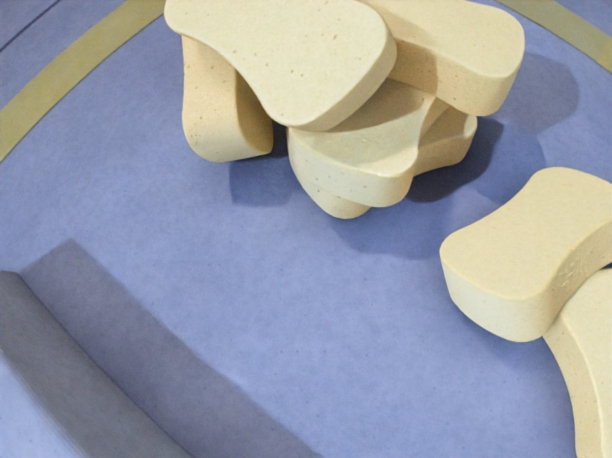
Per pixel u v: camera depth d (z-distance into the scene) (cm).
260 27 28.2
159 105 47.3
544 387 38.3
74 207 43.7
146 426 35.8
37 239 42.8
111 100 47.9
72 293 41.0
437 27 31.6
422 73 33.5
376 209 43.1
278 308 40.4
